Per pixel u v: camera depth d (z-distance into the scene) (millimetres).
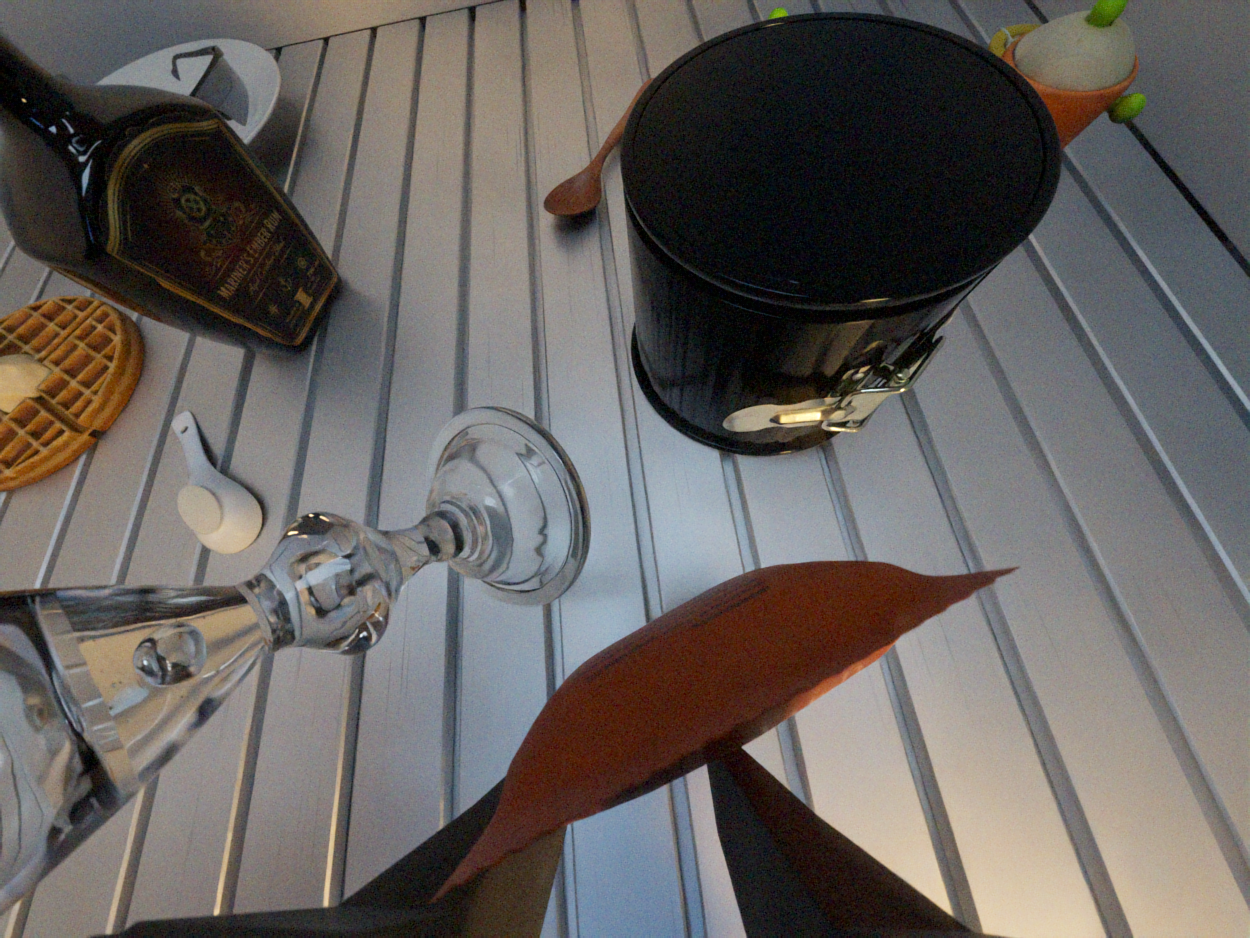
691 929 198
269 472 293
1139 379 251
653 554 248
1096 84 241
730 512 250
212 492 268
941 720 205
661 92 176
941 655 214
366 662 243
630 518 255
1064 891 180
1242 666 200
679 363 209
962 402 258
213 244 250
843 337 151
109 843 225
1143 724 196
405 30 471
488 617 244
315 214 381
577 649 233
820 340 153
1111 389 257
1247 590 210
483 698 230
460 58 441
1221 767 188
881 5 408
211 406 319
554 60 422
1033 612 216
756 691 55
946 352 270
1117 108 252
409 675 238
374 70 451
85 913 215
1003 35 313
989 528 232
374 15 472
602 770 56
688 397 232
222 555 276
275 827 220
